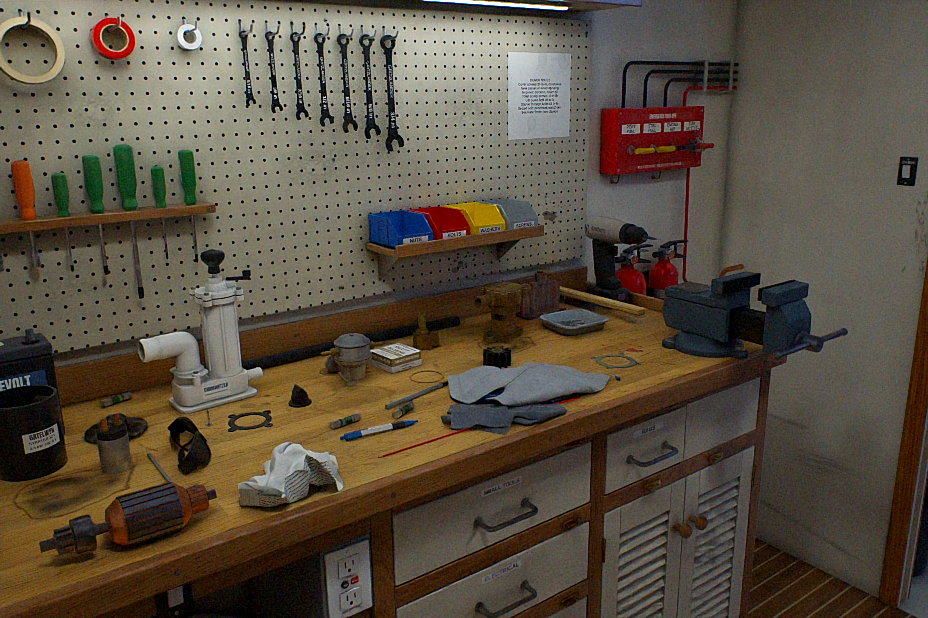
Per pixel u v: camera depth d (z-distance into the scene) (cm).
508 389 138.0
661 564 159.5
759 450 173.1
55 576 88.1
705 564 170.6
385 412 132.4
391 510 114.0
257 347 157.1
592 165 205.8
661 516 156.6
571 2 173.0
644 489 149.5
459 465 115.4
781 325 144.7
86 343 137.0
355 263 166.1
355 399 138.3
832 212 215.4
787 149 223.1
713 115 231.6
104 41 129.1
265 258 153.7
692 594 169.5
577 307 195.1
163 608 95.3
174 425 123.9
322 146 156.1
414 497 111.5
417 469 112.0
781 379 237.1
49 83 125.6
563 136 194.2
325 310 166.8
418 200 172.4
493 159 182.6
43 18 123.3
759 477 175.5
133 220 132.4
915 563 230.6
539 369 147.5
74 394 137.9
